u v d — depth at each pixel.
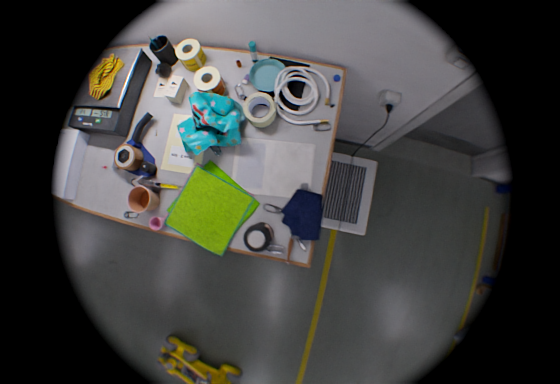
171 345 1.398
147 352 1.508
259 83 0.764
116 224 1.592
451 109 1.087
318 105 0.763
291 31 0.669
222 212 0.730
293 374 1.485
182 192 0.737
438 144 1.569
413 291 1.522
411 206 1.572
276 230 0.731
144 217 0.740
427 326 1.496
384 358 1.483
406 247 1.549
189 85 0.777
